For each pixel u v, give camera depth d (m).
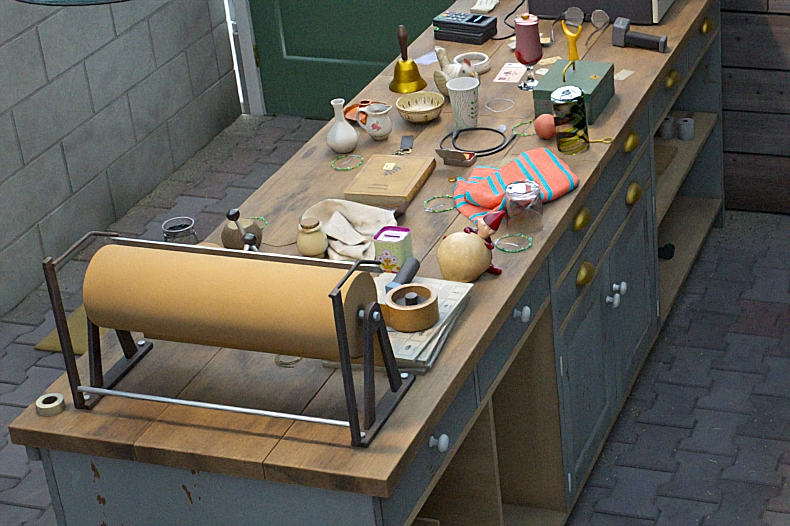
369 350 2.816
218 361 3.087
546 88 3.993
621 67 4.318
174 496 2.913
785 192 5.453
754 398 4.532
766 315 4.927
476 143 3.923
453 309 3.154
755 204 5.503
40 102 5.179
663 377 4.643
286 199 3.691
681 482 4.202
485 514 3.454
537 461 3.887
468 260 3.274
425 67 4.369
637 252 4.378
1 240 5.047
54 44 5.223
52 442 2.907
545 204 3.621
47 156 5.237
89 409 2.953
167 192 5.835
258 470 2.803
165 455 2.847
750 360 4.705
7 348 4.918
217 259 2.876
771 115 5.340
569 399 3.873
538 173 3.689
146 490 2.925
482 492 3.430
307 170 3.823
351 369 2.751
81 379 3.048
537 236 3.488
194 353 3.116
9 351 4.902
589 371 4.023
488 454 3.380
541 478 3.906
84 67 5.395
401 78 4.214
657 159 4.920
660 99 4.476
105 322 2.908
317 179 3.778
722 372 4.656
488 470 3.399
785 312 4.938
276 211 3.639
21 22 5.052
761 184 5.464
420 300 3.122
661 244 5.119
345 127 3.876
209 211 5.691
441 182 3.740
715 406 4.503
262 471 2.802
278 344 2.826
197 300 2.829
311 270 2.827
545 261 3.605
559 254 3.700
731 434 4.384
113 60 5.549
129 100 5.663
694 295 5.047
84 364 3.095
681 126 5.051
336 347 2.787
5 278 5.081
